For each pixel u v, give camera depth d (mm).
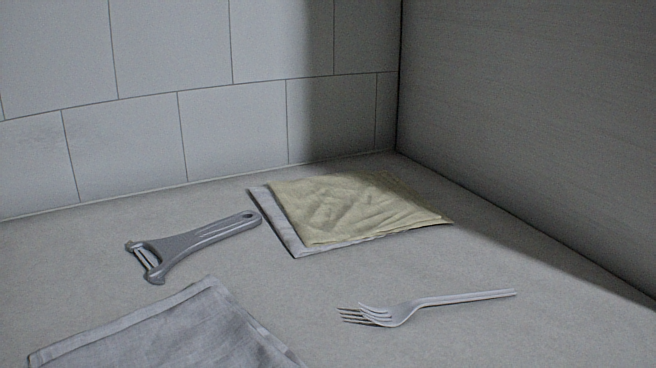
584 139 379
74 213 480
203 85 523
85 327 300
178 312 298
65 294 336
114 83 470
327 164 630
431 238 435
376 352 290
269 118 582
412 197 514
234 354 266
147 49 473
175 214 482
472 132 529
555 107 404
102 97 469
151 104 501
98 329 281
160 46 479
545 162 431
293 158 623
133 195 530
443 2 523
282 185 535
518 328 305
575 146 391
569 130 394
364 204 489
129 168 518
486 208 497
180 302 316
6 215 457
